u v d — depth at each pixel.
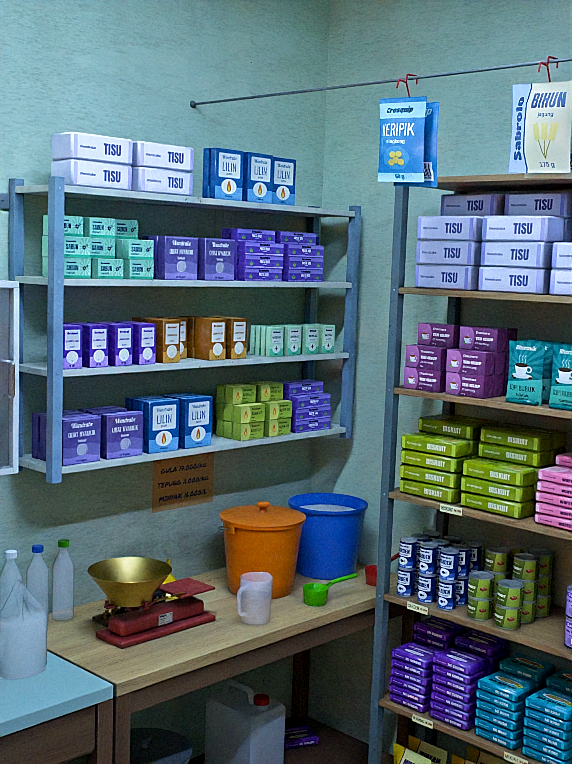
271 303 3.550
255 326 3.312
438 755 3.210
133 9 3.008
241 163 3.095
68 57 2.868
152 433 2.960
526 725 2.852
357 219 3.484
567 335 3.041
